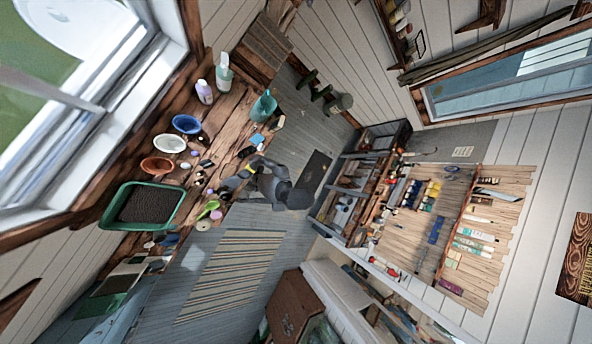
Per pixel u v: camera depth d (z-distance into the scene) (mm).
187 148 601
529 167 1162
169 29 372
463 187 1398
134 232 994
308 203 428
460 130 1657
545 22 778
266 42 814
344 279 2347
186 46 415
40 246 362
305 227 2360
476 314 1030
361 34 1139
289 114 1770
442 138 1759
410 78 1322
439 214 1433
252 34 781
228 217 1608
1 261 293
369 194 1669
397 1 834
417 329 2515
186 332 1609
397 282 1431
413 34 1035
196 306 1608
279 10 795
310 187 2226
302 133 1938
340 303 1786
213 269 1630
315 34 1249
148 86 399
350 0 968
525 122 1310
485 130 1488
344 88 1741
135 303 918
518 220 1081
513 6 783
